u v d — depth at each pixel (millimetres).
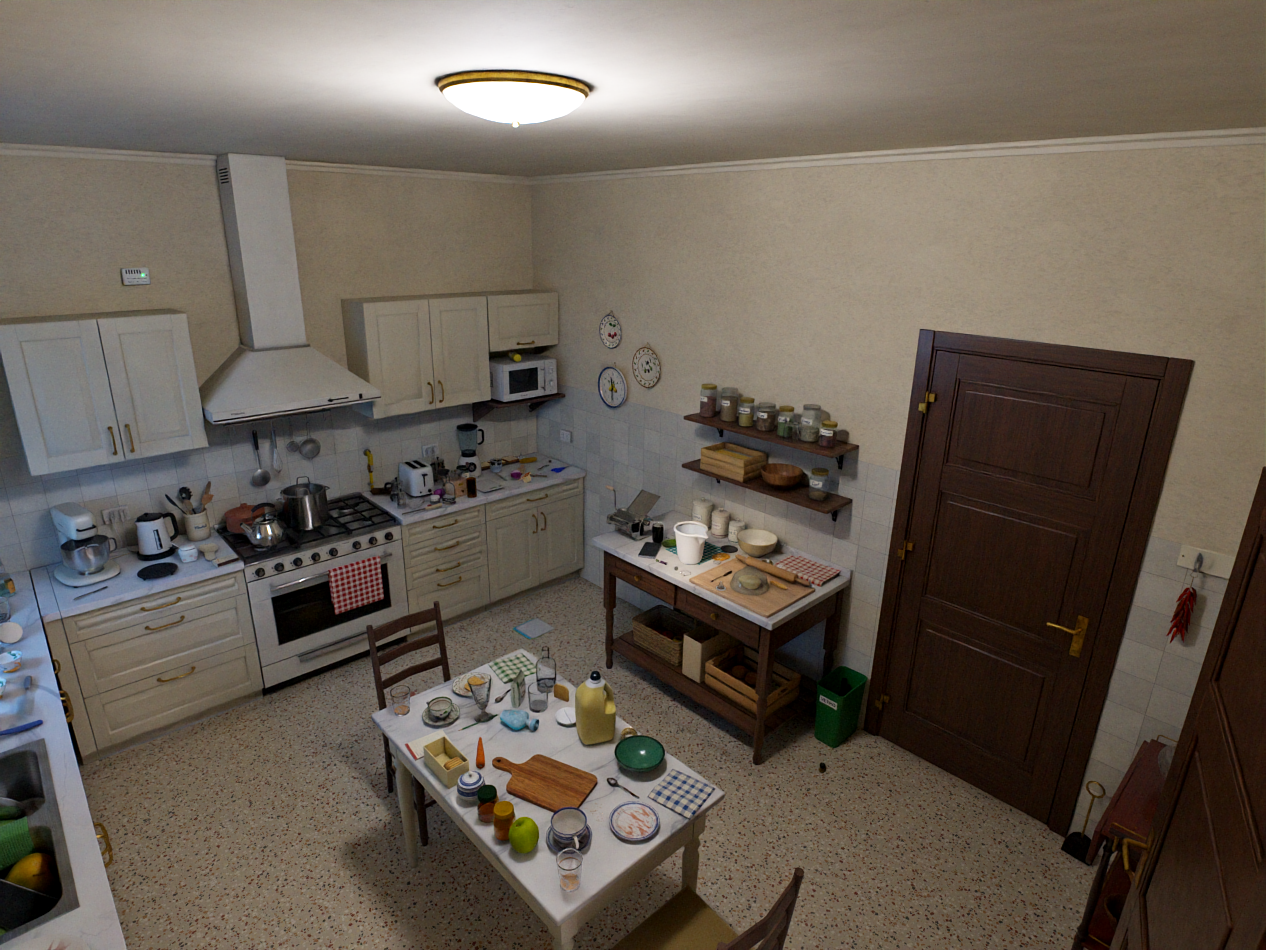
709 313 4115
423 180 4543
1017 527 3090
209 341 3930
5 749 2342
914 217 3142
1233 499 2504
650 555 3951
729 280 3962
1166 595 2718
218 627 3752
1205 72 1562
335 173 4170
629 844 2197
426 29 1378
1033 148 2735
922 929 2753
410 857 2968
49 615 3190
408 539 4416
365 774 3515
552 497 5142
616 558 4099
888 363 3373
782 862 3054
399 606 4478
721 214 3910
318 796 3368
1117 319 2658
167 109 2294
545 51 1540
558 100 1838
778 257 3699
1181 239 2466
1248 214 2319
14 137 2957
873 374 3441
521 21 1321
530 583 5193
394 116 2433
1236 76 1586
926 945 2688
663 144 3108
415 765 2516
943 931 2744
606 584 4234
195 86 1927
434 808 3315
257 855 3035
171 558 3755
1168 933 1565
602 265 4698
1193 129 2329
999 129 2474
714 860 3061
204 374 3952
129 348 3410
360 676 4295
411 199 4520
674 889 2920
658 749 2556
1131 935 1857
